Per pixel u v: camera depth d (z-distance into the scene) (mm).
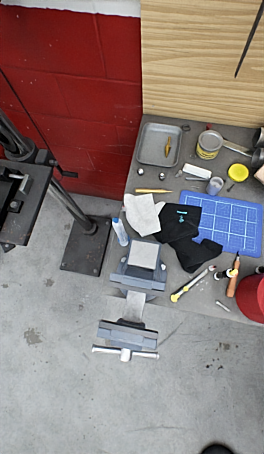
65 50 638
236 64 567
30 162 697
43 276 1497
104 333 411
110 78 696
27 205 615
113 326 413
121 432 1218
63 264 1455
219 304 569
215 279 596
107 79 702
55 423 1237
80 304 1435
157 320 1395
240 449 1184
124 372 1309
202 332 1368
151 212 641
